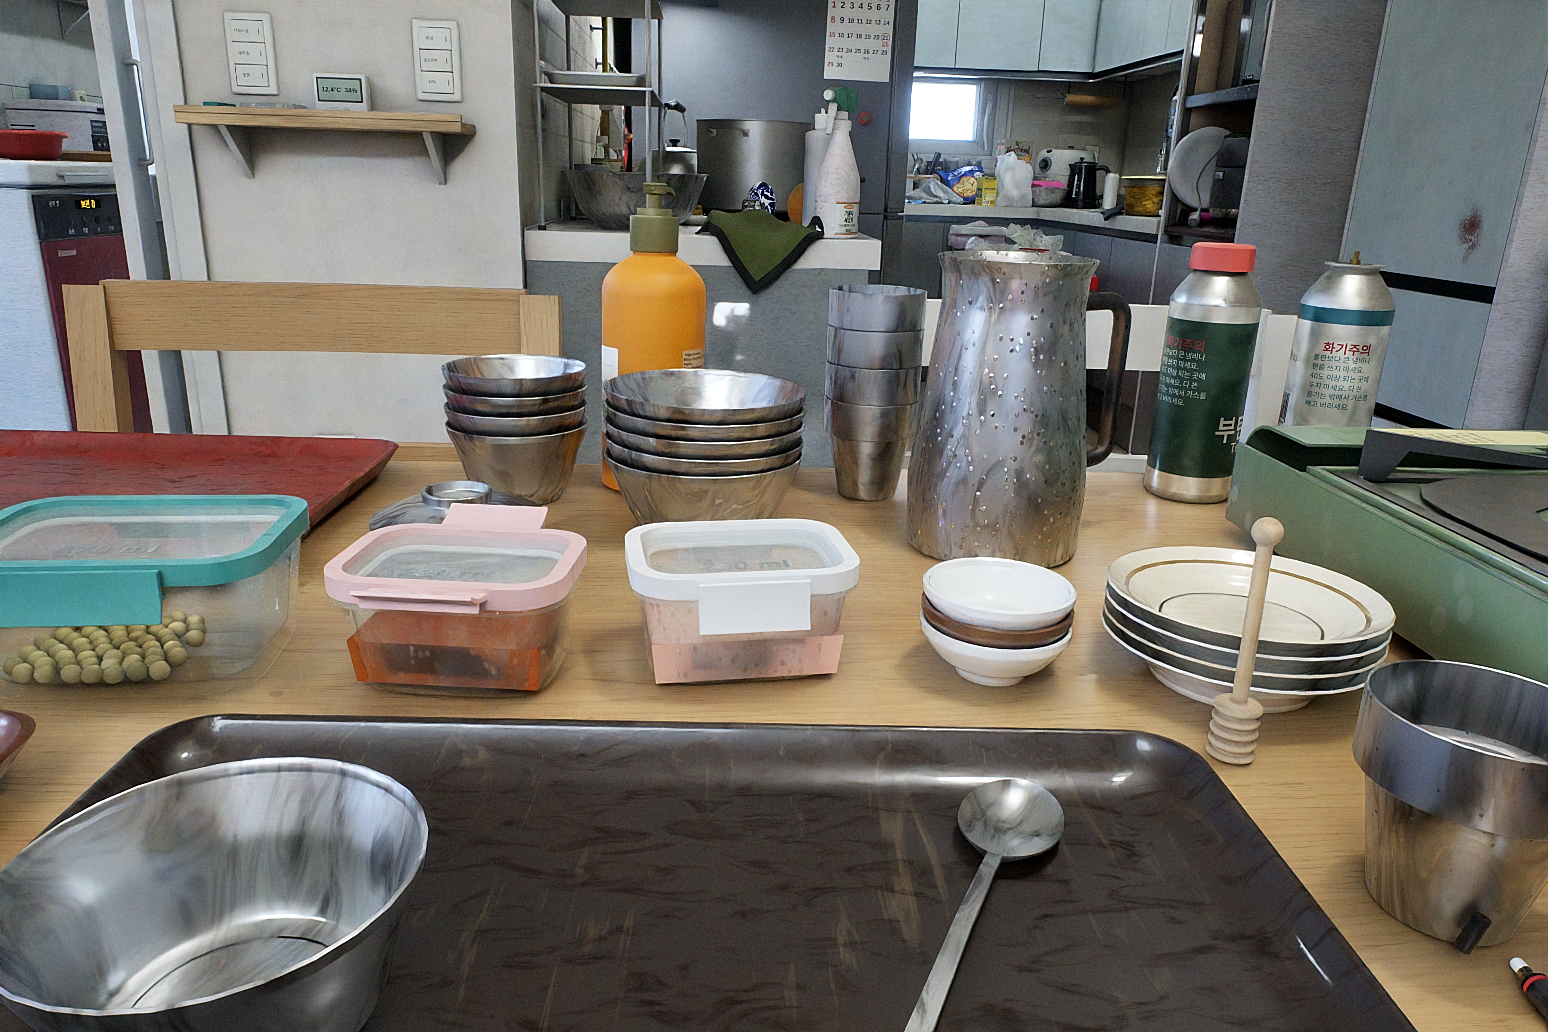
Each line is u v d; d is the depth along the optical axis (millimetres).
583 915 345
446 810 399
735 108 3398
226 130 1636
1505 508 604
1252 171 3138
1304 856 400
